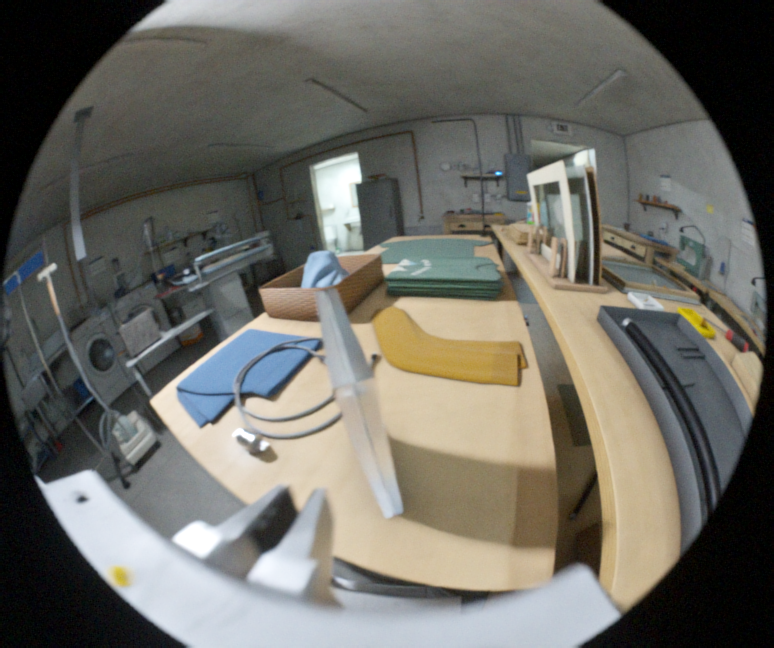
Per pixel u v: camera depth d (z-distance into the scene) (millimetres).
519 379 336
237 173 3523
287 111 1767
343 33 697
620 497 78
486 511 171
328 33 670
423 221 3372
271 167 3715
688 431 64
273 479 229
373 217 3269
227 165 2862
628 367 194
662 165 854
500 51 798
